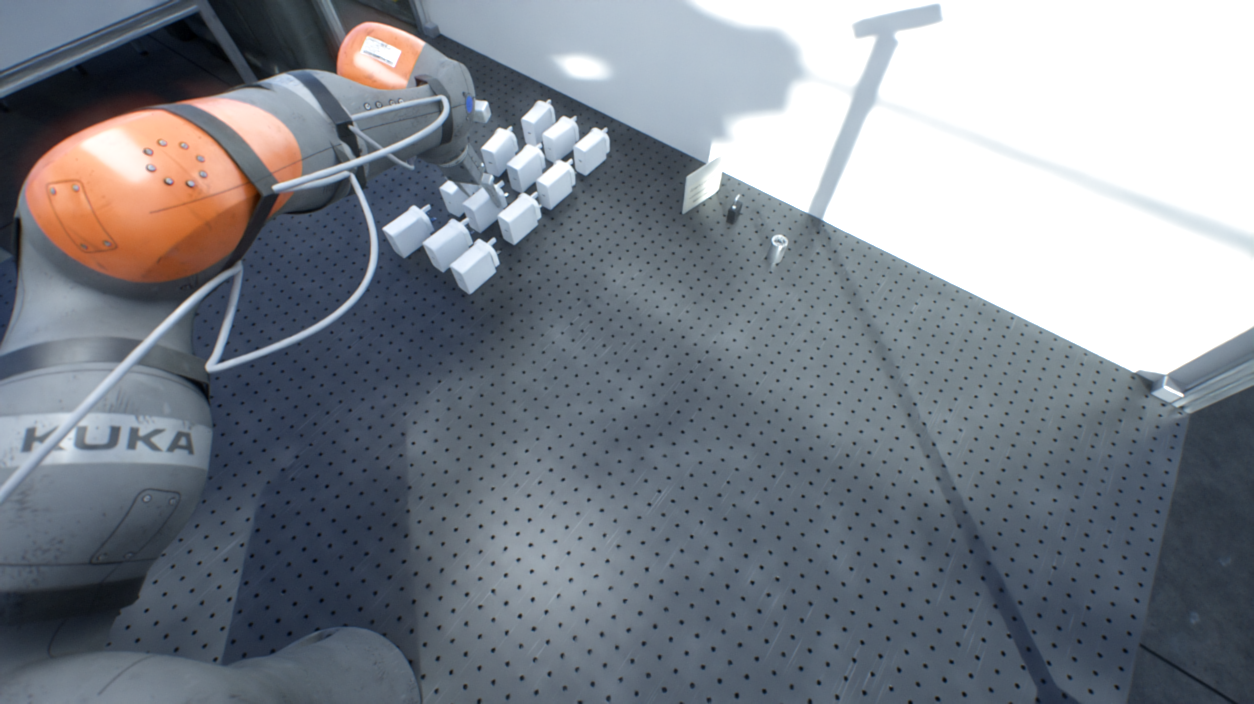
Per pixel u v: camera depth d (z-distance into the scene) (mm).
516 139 1173
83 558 346
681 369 904
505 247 1048
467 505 782
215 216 417
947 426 851
